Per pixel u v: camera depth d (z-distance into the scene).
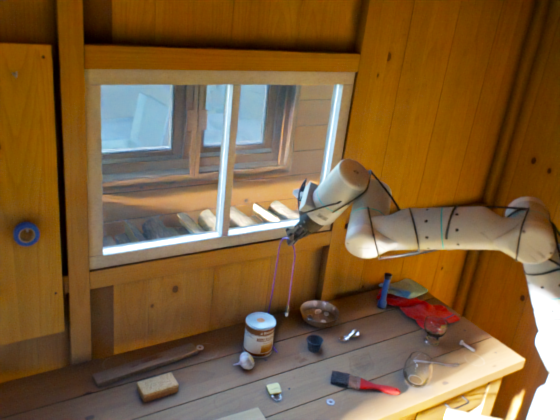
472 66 2.218
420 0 1.951
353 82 1.902
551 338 1.436
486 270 2.667
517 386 2.590
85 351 1.751
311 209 1.517
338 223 2.111
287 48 1.752
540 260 1.264
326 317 2.116
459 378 1.883
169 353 1.814
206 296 1.971
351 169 1.444
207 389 1.704
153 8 1.493
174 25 1.539
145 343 1.912
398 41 1.973
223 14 1.601
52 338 1.720
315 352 1.929
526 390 2.549
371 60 1.890
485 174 2.537
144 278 1.760
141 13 1.482
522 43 2.319
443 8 2.021
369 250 1.401
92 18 1.424
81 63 1.414
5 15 1.323
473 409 2.119
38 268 1.548
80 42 1.393
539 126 2.350
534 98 2.354
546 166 2.342
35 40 1.377
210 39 1.610
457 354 2.008
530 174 2.411
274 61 1.699
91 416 1.555
